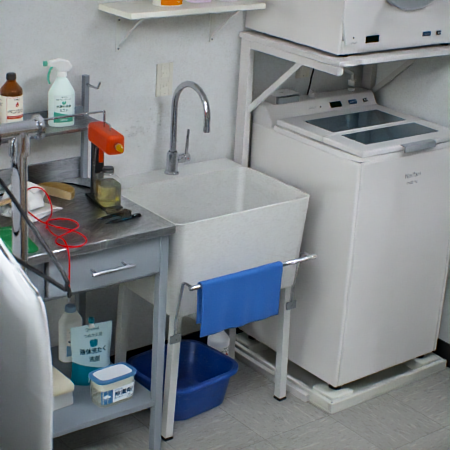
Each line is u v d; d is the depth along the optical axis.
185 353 4.331
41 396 1.545
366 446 3.949
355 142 3.951
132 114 3.981
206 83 4.145
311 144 4.028
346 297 4.032
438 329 4.460
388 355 4.305
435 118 4.379
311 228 4.110
